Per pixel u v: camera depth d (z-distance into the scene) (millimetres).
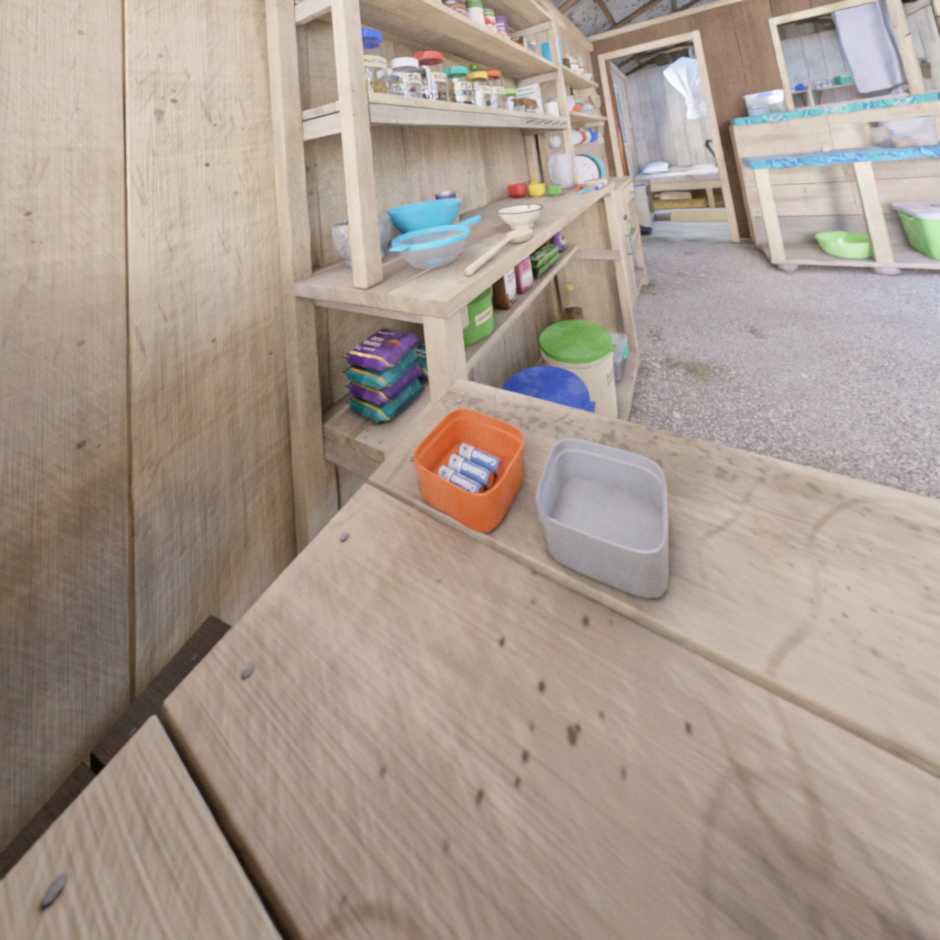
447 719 183
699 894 134
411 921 135
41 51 518
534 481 309
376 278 642
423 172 1216
